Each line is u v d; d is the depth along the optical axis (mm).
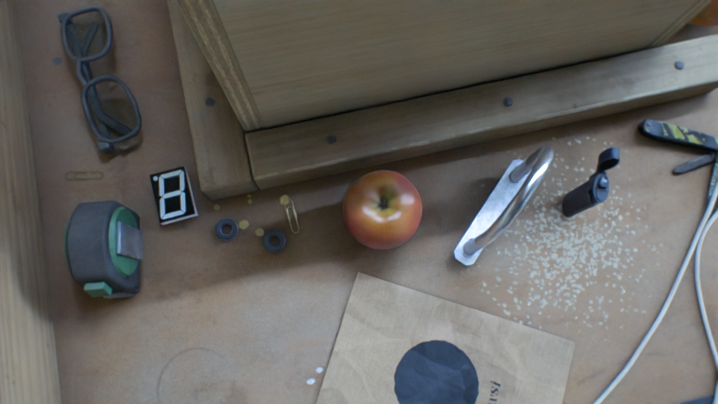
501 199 495
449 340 484
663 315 492
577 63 512
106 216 433
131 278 467
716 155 522
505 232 508
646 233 512
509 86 499
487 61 459
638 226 513
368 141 484
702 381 485
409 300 490
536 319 492
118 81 501
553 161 525
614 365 486
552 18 410
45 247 494
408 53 411
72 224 427
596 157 527
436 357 481
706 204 520
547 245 507
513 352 483
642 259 507
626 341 490
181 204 490
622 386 482
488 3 367
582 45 473
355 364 478
